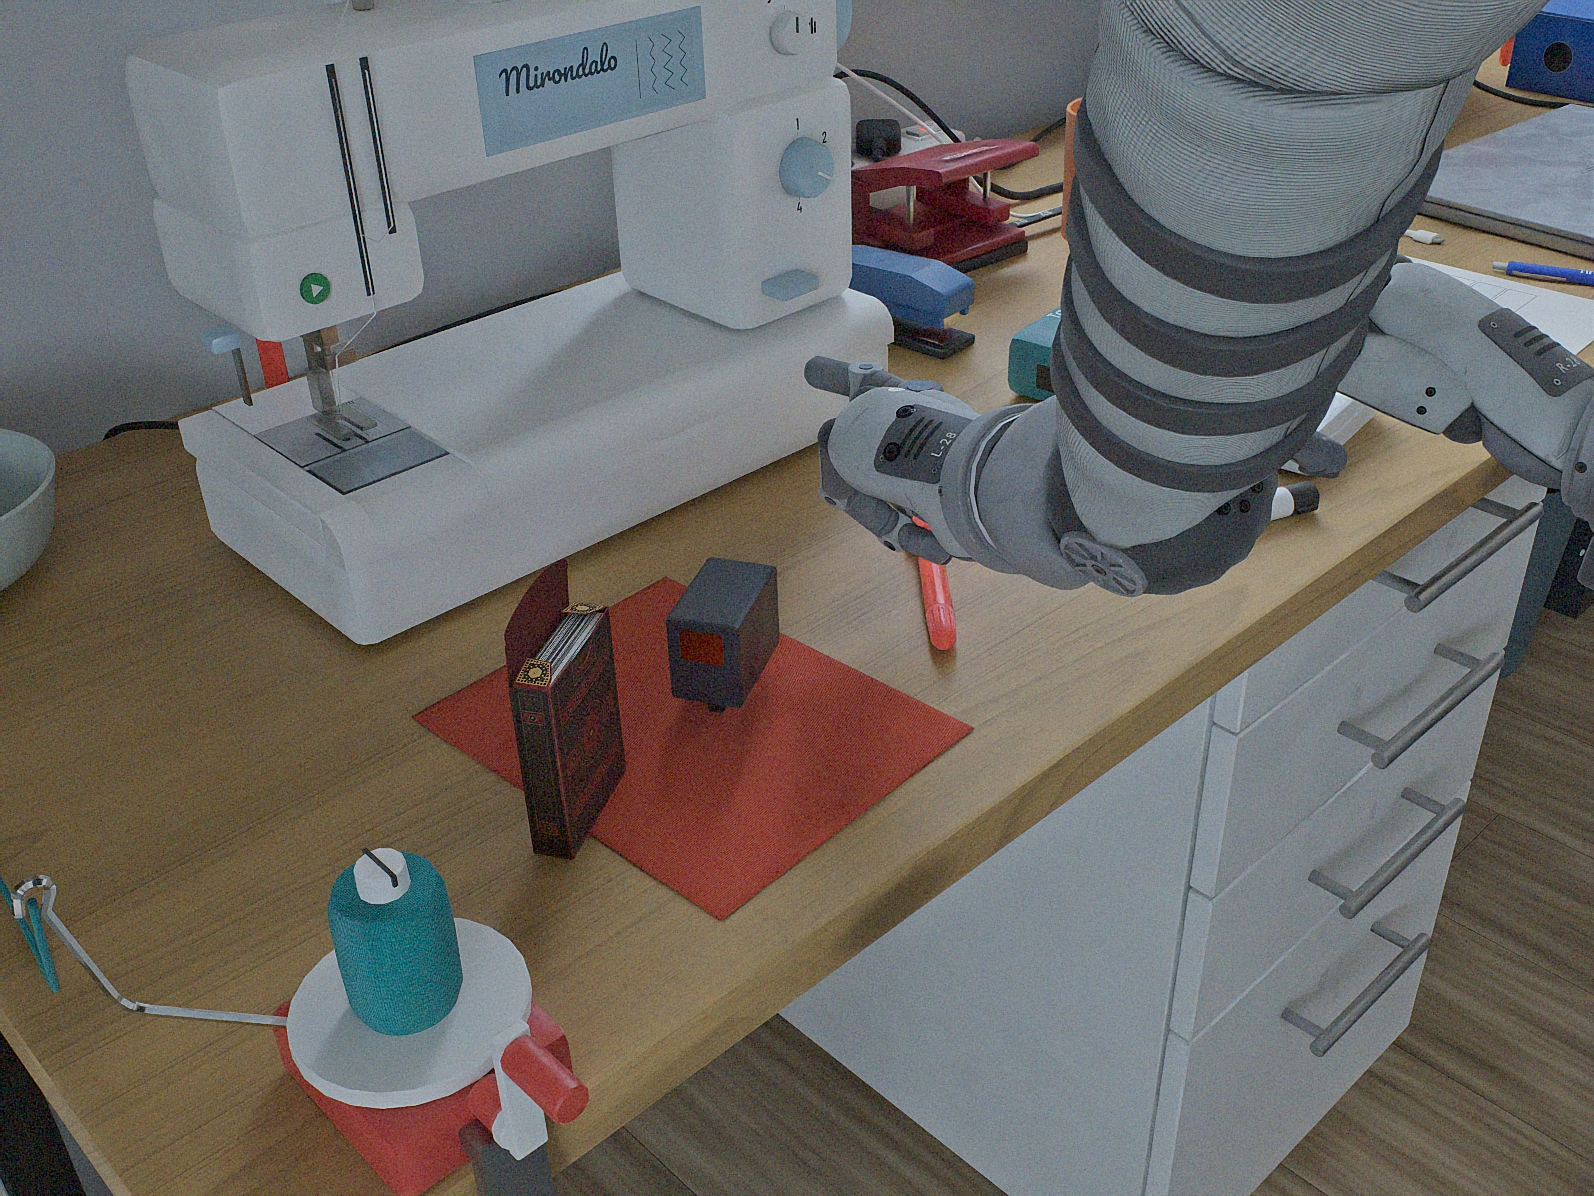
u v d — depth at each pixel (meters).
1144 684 0.733
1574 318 1.078
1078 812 1.052
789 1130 1.427
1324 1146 1.399
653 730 0.710
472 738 0.708
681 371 0.858
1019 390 0.986
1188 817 0.978
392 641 0.778
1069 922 1.105
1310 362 0.395
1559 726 1.900
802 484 0.905
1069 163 1.201
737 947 0.596
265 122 0.659
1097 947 1.093
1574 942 1.600
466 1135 0.502
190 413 1.006
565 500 0.811
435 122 0.714
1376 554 0.850
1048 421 0.581
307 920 0.614
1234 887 1.012
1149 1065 1.102
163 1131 0.531
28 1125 1.053
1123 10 0.309
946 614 0.762
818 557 0.836
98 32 0.930
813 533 0.858
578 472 0.810
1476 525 1.072
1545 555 1.872
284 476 0.765
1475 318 0.579
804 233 0.892
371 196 0.707
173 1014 0.505
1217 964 1.043
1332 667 0.987
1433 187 1.261
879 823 0.654
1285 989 1.161
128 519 0.890
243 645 0.779
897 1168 1.390
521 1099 0.480
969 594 0.802
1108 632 0.770
